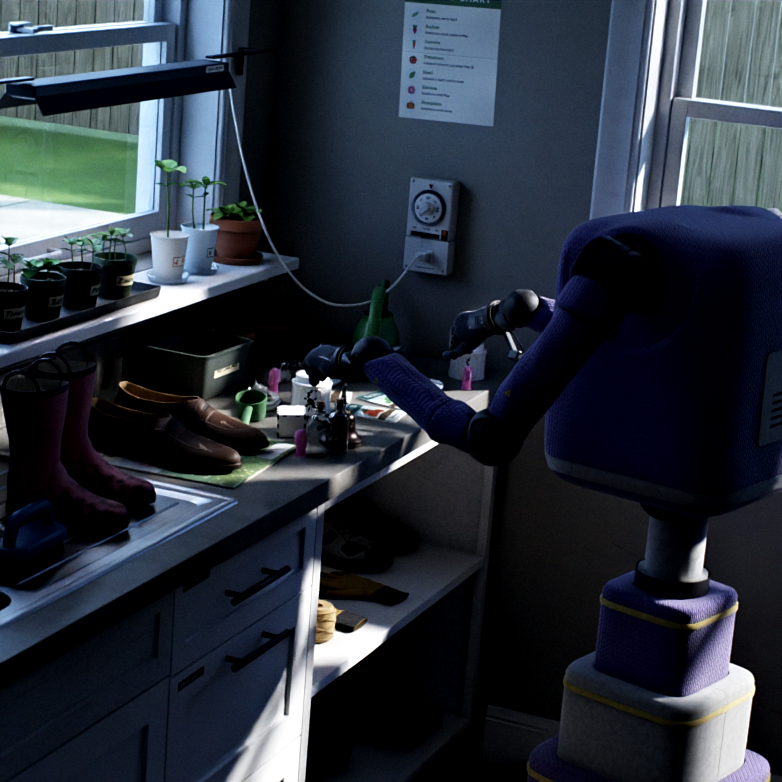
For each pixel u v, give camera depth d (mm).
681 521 3446
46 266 3570
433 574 4306
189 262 4063
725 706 3490
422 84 4333
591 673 3522
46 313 3560
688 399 3204
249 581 3373
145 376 4095
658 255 3209
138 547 3101
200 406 3644
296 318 4569
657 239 3211
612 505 4354
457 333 3941
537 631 4485
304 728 3675
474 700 4546
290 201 4517
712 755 3494
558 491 4398
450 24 4281
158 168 4261
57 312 3575
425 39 4310
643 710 3440
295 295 4559
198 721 3286
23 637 2730
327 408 3918
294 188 4506
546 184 4269
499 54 4254
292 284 4556
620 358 3270
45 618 2801
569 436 3356
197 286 3964
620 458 3300
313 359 3495
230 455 3489
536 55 4222
